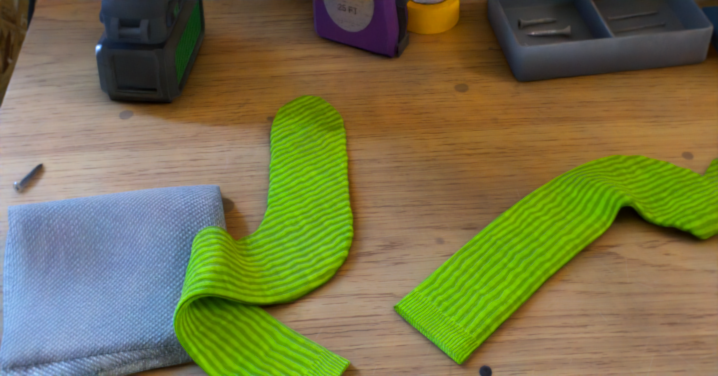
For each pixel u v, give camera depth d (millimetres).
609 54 760
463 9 848
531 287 591
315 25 807
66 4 859
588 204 641
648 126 719
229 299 577
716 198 633
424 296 584
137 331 562
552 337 567
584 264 612
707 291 594
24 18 1209
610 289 595
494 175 678
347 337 568
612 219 632
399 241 628
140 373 549
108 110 739
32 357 548
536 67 756
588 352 558
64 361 547
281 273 600
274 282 594
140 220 610
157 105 743
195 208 618
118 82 736
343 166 677
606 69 767
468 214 648
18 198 662
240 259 599
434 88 758
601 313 581
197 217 613
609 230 635
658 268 609
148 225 607
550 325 574
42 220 604
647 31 811
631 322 575
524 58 750
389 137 711
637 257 616
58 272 594
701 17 782
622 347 561
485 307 577
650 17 828
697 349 559
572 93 752
